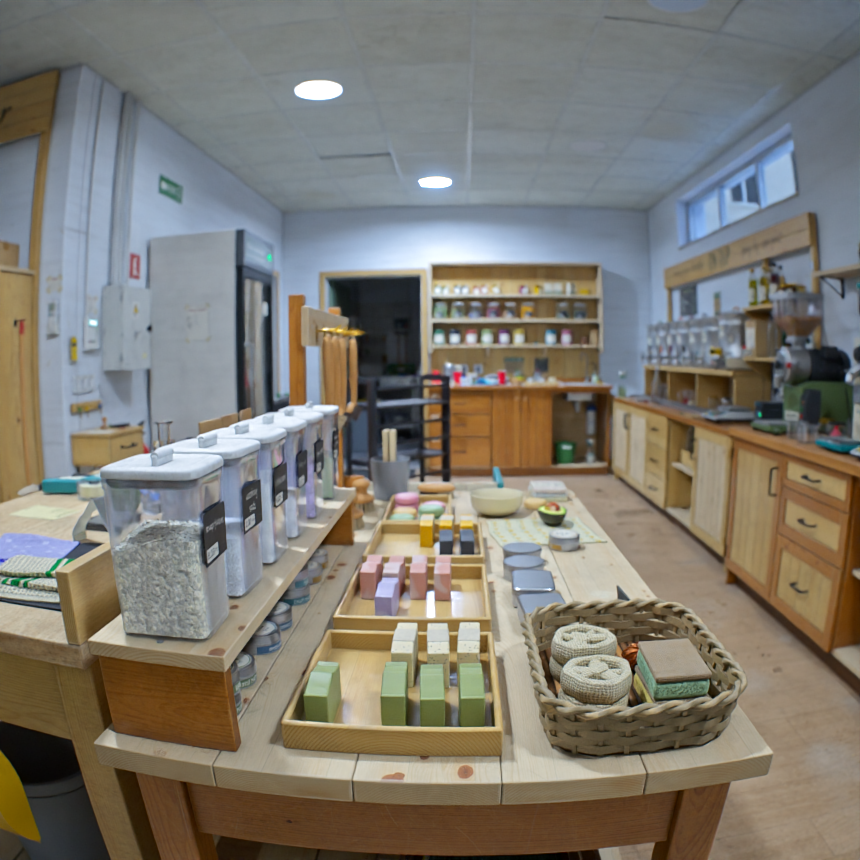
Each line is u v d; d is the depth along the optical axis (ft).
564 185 19.812
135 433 10.908
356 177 18.922
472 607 3.555
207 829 2.216
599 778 1.949
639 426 17.827
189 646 2.102
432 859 3.332
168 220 13.643
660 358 18.141
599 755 2.071
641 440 17.615
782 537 8.549
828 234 10.322
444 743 2.132
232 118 13.146
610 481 20.796
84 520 3.606
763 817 4.525
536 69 10.980
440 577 3.654
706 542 12.312
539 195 21.236
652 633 2.985
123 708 2.123
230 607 2.494
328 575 4.195
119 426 10.816
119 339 11.021
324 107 12.937
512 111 13.336
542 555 4.572
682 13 8.198
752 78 10.144
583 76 11.161
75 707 2.283
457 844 2.159
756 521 9.559
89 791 2.329
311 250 23.448
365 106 13.019
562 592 3.812
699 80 10.680
